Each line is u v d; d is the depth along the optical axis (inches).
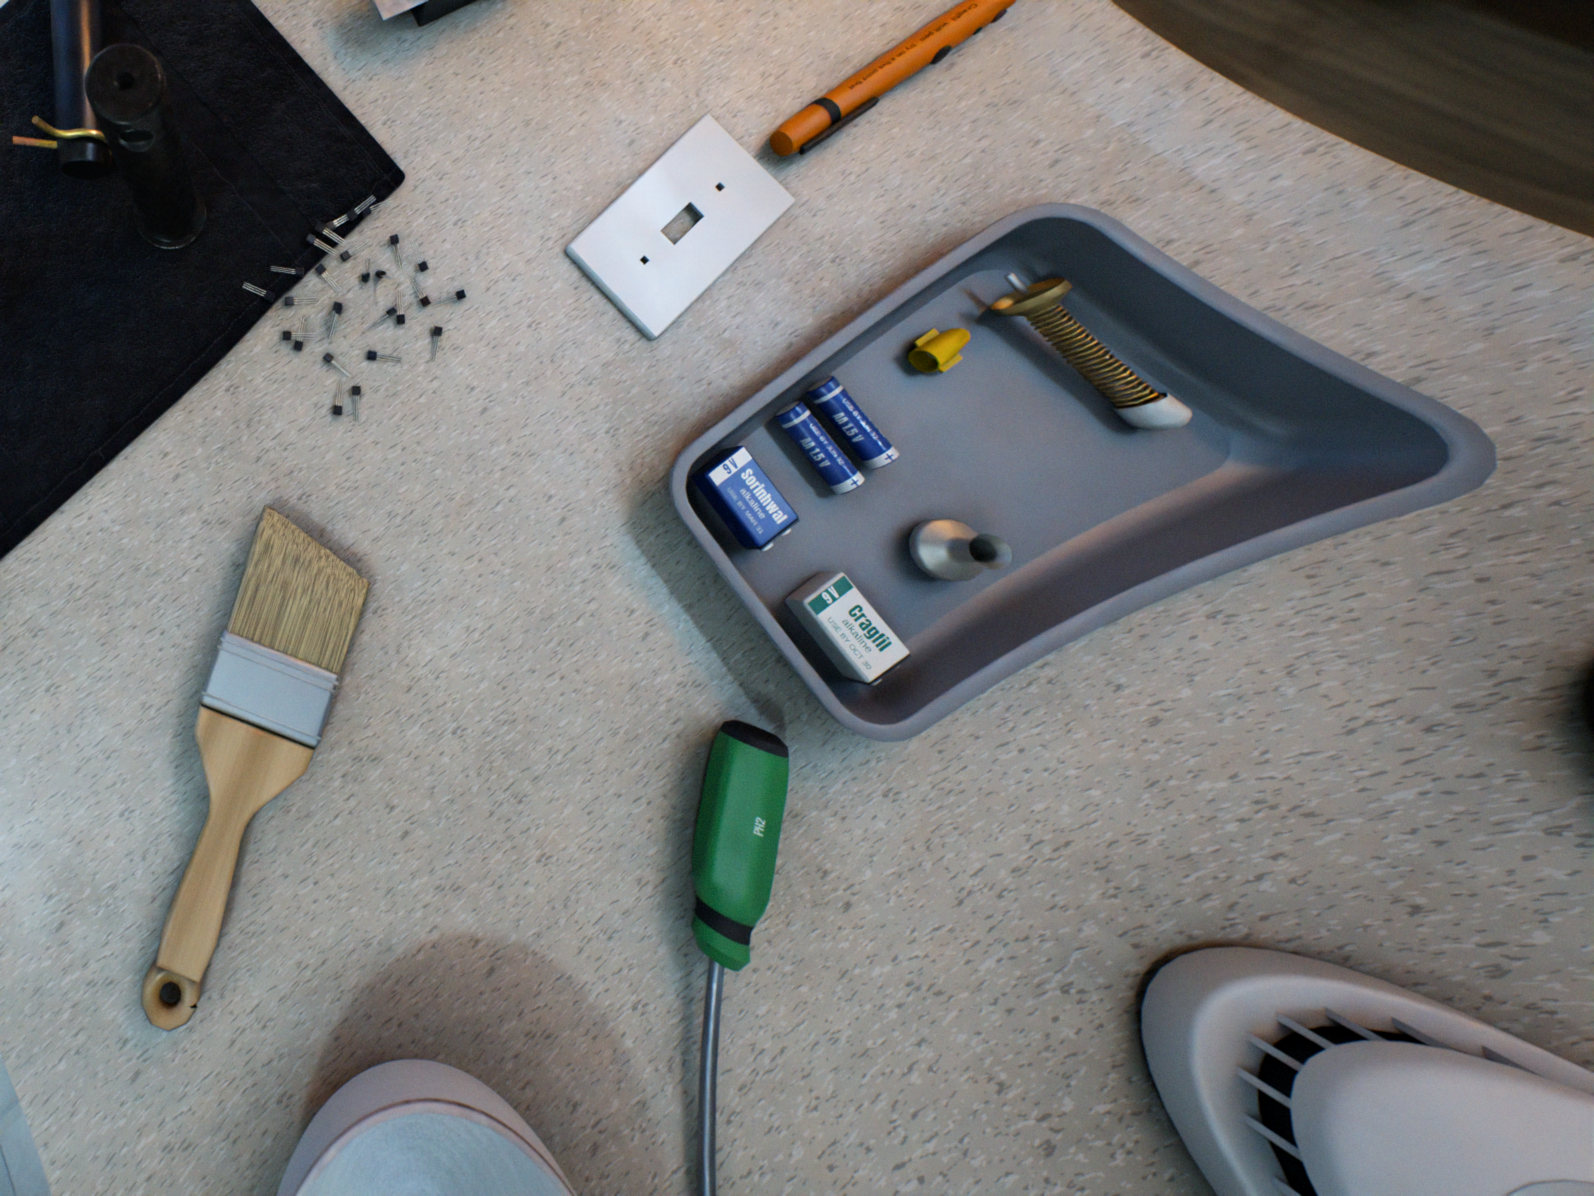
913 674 17.01
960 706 16.33
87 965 16.17
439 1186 15.61
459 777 16.86
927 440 18.01
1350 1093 15.70
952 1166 16.35
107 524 17.39
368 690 17.05
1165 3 59.52
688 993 16.45
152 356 17.81
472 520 17.63
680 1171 16.09
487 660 17.21
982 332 18.39
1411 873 17.33
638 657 17.32
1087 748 17.38
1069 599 16.98
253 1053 16.05
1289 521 17.06
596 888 16.64
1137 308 18.08
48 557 17.26
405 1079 14.09
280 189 18.46
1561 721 17.75
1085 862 17.09
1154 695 17.56
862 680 16.65
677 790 16.96
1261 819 17.34
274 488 17.60
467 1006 16.27
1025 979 16.78
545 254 18.56
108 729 16.79
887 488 17.84
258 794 15.98
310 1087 16.00
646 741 17.08
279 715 16.15
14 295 17.91
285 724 16.13
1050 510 17.86
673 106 19.17
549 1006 16.32
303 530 17.49
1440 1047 16.21
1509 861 17.42
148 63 13.07
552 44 19.31
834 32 19.51
